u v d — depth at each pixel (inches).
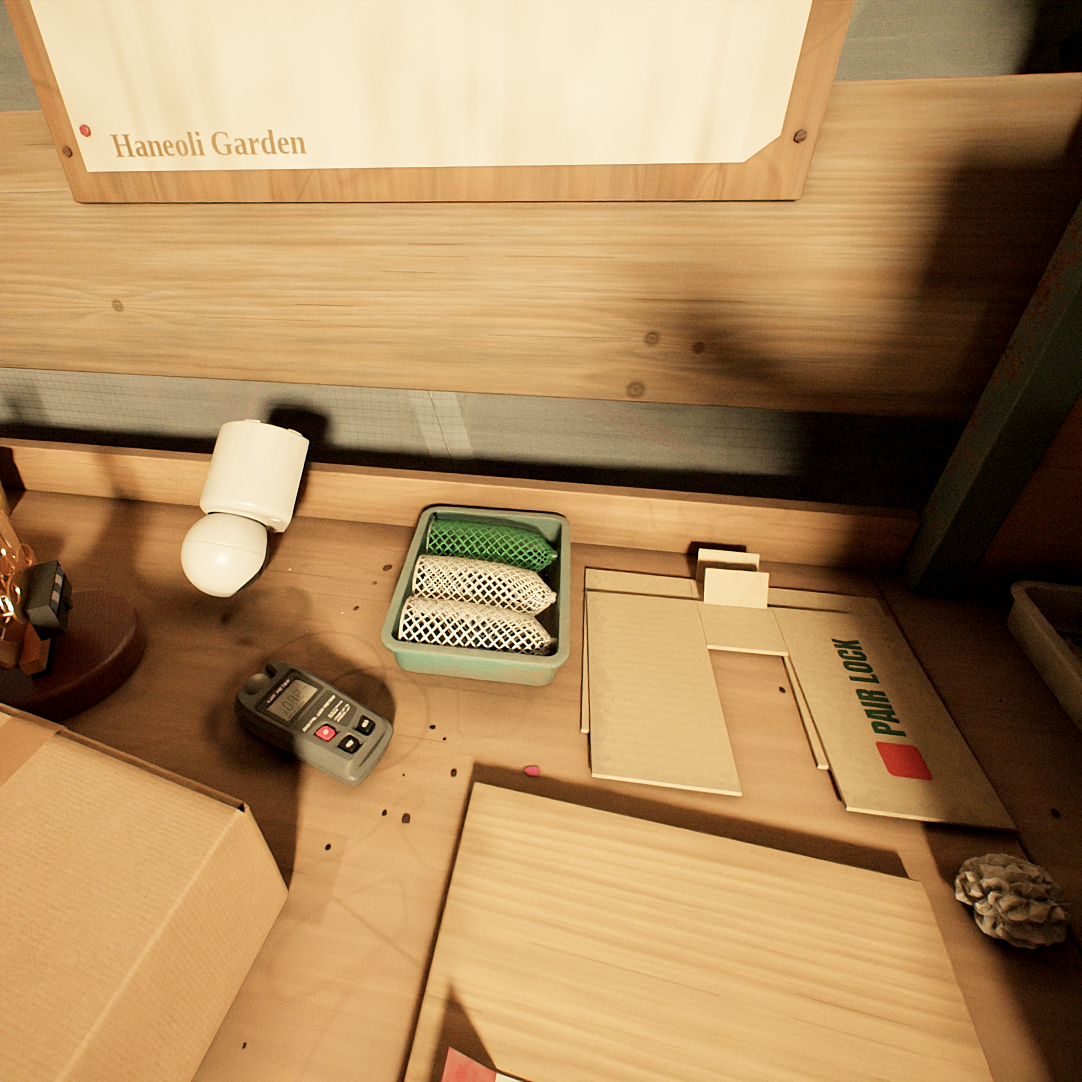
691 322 19.62
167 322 23.45
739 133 16.21
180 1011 10.09
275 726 15.78
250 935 11.90
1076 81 14.68
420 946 12.47
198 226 21.04
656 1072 10.43
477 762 15.81
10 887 9.71
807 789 14.93
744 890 12.71
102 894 9.60
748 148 16.35
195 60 17.77
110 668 17.70
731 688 17.46
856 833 14.03
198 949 10.27
